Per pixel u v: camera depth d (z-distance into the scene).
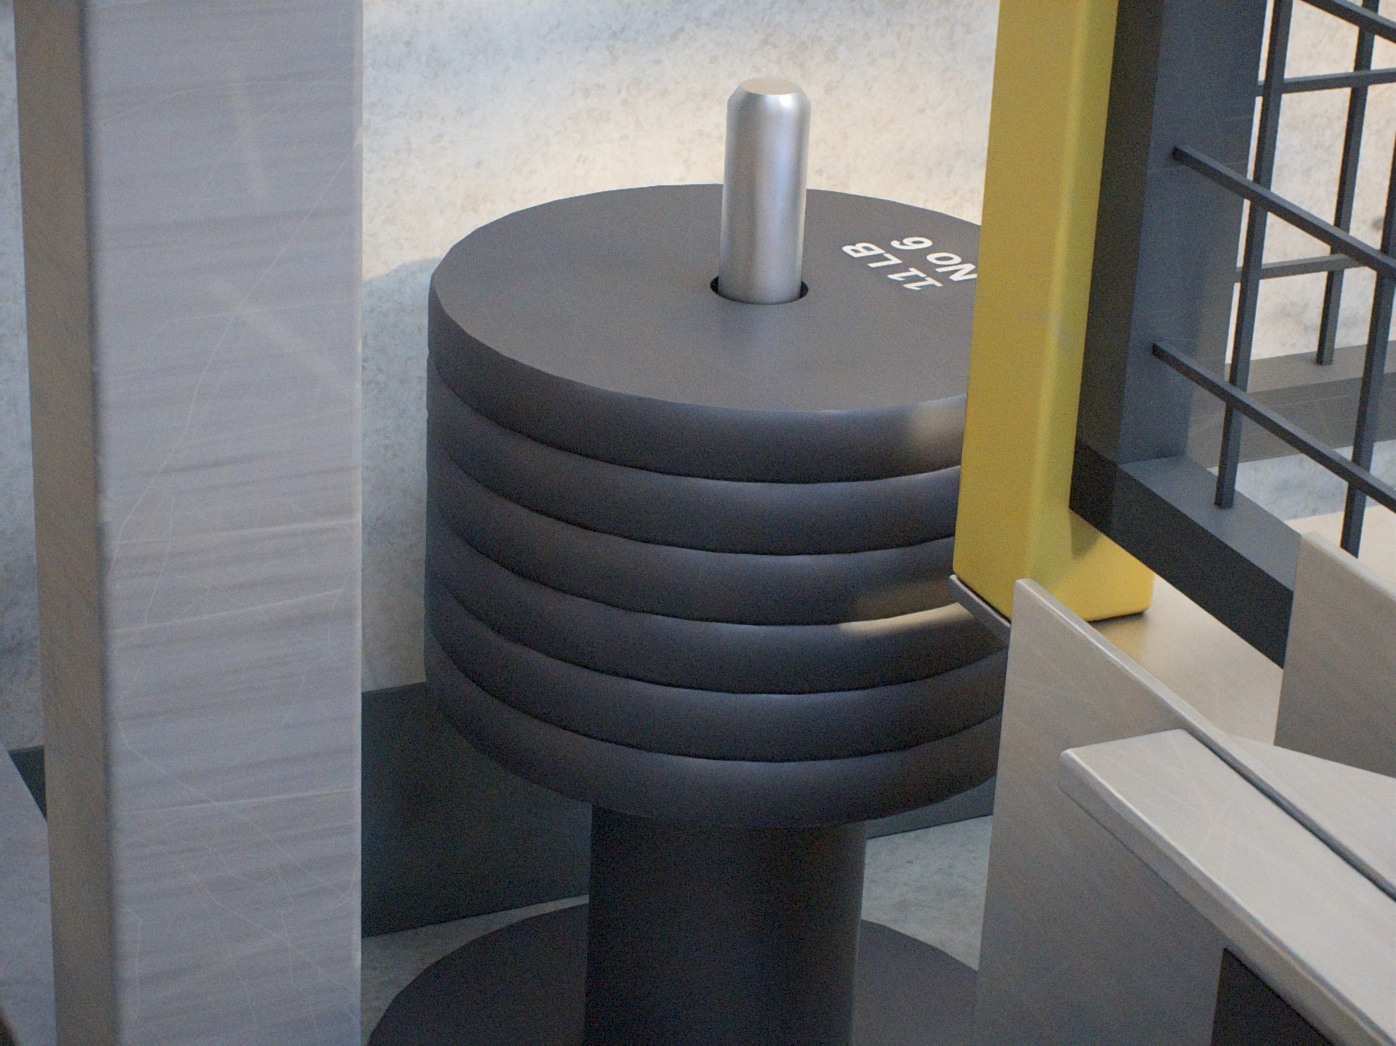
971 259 1.038
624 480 0.933
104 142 0.560
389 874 1.203
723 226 0.996
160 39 0.557
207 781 0.618
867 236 1.054
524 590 0.966
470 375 0.961
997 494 0.858
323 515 0.606
